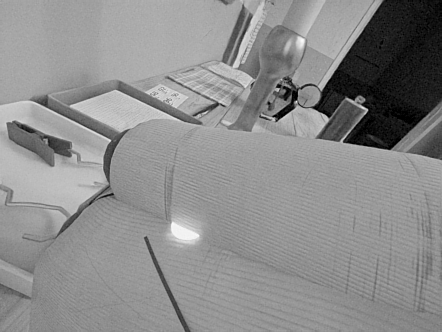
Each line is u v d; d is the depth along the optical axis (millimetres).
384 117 3080
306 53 1659
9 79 213
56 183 182
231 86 659
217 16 702
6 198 147
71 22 244
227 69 843
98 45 295
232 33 1019
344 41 1570
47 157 189
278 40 222
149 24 381
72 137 226
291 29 221
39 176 180
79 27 256
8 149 189
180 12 463
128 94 345
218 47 901
